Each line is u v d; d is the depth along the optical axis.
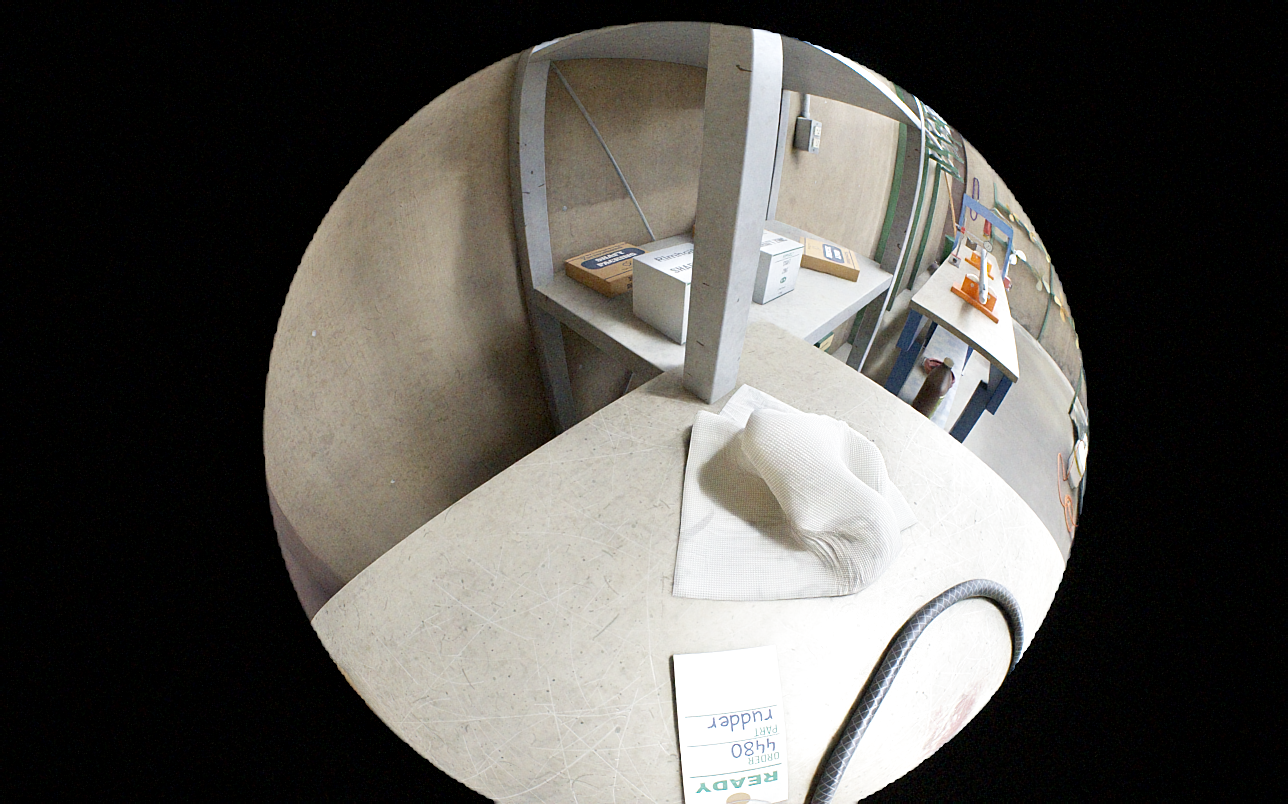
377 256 0.300
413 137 0.213
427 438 0.515
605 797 0.123
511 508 0.256
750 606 0.218
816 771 0.135
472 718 0.148
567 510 0.259
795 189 0.838
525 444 0.700
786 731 0.160
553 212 0.463
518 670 0.179
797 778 0.133
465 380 0.521
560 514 0.256
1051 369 2.545
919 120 0.330
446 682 0.161
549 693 0.172
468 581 0.214
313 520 0.360
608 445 0.301
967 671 0.162
